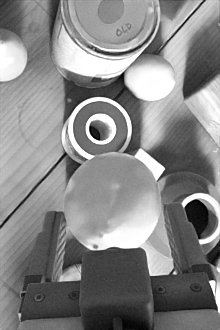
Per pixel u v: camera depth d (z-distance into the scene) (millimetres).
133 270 144
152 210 221
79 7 411
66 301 157
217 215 475
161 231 494
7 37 436
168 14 553
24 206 498
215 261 534
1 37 433
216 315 144
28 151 505
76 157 512
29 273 184
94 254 154
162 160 544
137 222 212
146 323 136
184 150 553
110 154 236
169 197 494
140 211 213
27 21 518
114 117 461
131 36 421
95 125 513
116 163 224
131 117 539
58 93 519
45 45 520
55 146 513
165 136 548
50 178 508
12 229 493
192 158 554
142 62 488
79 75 487
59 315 151
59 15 417
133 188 214
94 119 472
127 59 427
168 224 212
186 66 563
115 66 443
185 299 152
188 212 547
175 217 214
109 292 135
